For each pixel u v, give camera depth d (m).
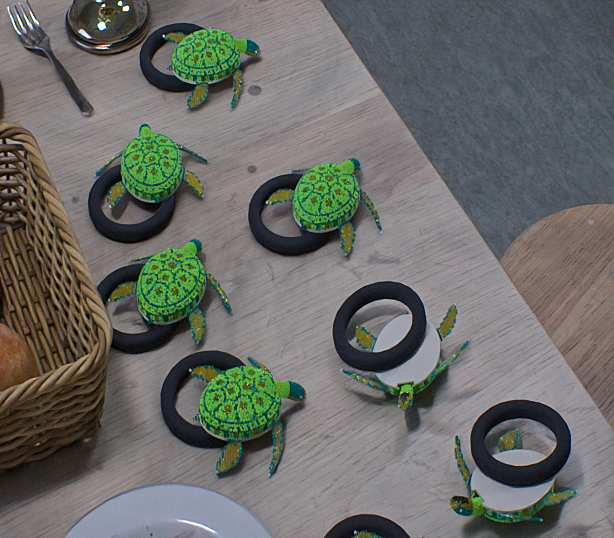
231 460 1.277
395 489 1.256
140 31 1.598
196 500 1.230
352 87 1.552
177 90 1.550
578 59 2.833
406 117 2.747
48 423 1.252
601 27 2.887
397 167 1.482
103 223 1.428
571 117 2.740
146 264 1.377
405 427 1.294
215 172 1.482
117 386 1.326
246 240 1.427
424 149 2.697
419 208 1.448
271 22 1.616
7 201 1.431
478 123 2.735
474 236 1.425
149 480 1.266
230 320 1.369
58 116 1.534
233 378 1.291
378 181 1.471
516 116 2.744
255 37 1.602
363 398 1.313
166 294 1.351
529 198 2.620
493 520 1.236
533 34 2.878
